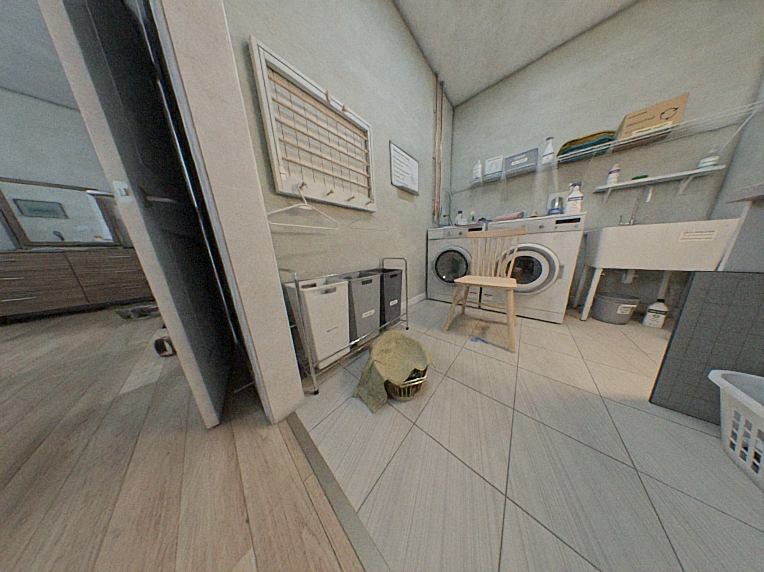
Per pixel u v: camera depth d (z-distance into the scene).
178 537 0.421
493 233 1.457
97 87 0.439
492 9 1.349
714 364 0.618
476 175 2.132
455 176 2.465
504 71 1.836
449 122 2.274
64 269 1.979
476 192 2.330
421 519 0.437
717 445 0.568
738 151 1.176
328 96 0.937
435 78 1.876
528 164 1.737
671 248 1.138
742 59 1.127
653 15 1.293
